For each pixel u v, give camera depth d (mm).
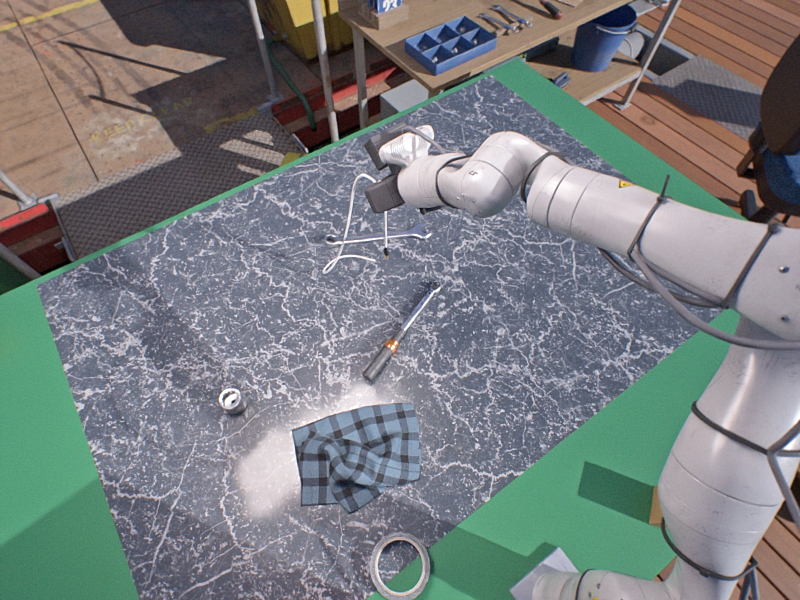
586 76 2540
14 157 2627
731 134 2654
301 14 2659
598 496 857
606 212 427
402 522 837
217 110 2820
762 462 390
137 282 1116
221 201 1249
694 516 422
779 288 340
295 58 3092
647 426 923
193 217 1221
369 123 2359
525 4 1910
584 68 2548
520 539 822
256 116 2777
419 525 835
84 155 2628
